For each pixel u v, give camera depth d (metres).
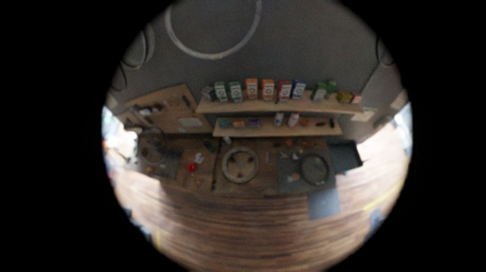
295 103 0.583
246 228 1.282
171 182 0.912
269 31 0.371
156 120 0.910
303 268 0.764
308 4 0.230
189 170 0.973
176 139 1.224
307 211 1.381
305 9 0.256
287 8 0.267
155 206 1.317
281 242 1.127
